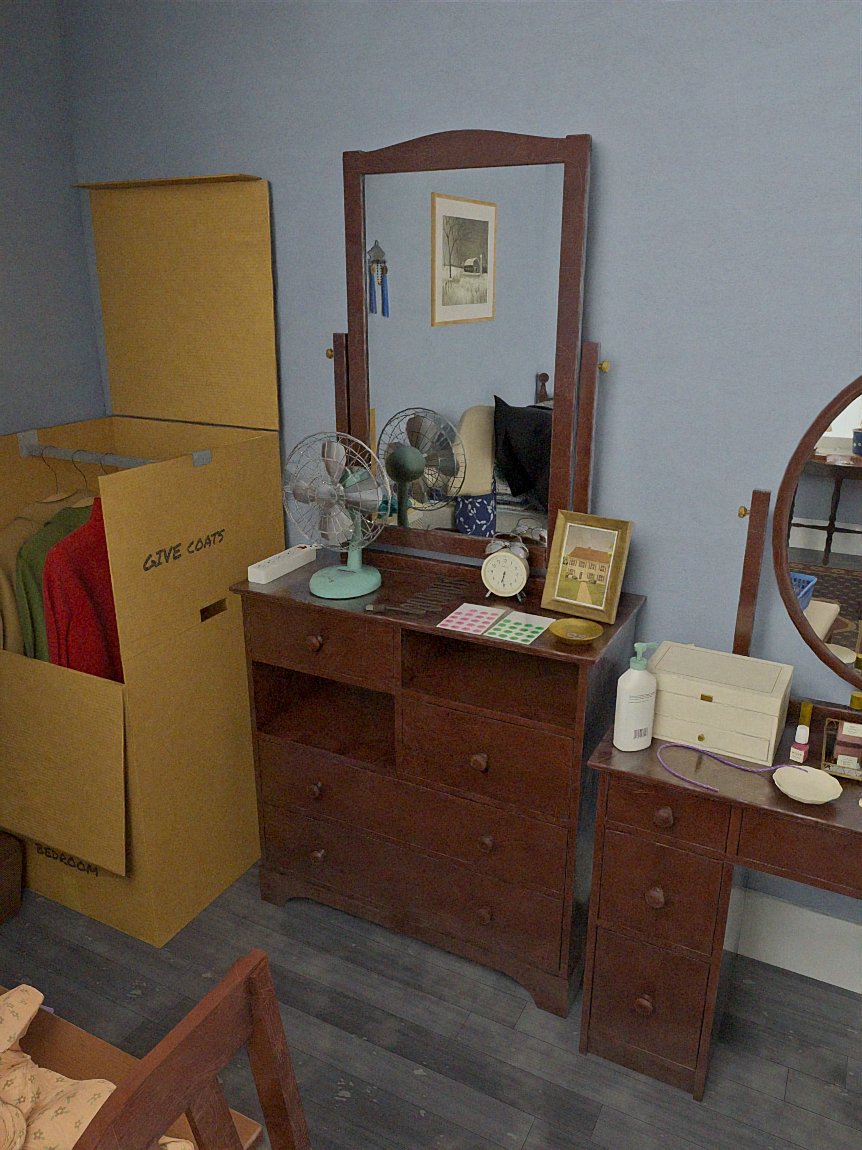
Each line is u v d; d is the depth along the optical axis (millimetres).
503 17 1796
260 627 2070
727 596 1934
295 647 2037
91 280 2528
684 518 1928
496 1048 1905
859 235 1619
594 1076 1839
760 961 2148
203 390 2376
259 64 2081
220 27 2100
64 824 2110
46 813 2136
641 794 1632
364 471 2007
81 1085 1176
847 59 1549
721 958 1656
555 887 1890
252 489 2235
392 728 2196
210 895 2340
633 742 1665
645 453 1925
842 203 1617
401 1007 2012
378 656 1930
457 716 1877
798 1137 1709
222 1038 901
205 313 2300
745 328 1756
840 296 1662
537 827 1865
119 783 1996
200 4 2107
